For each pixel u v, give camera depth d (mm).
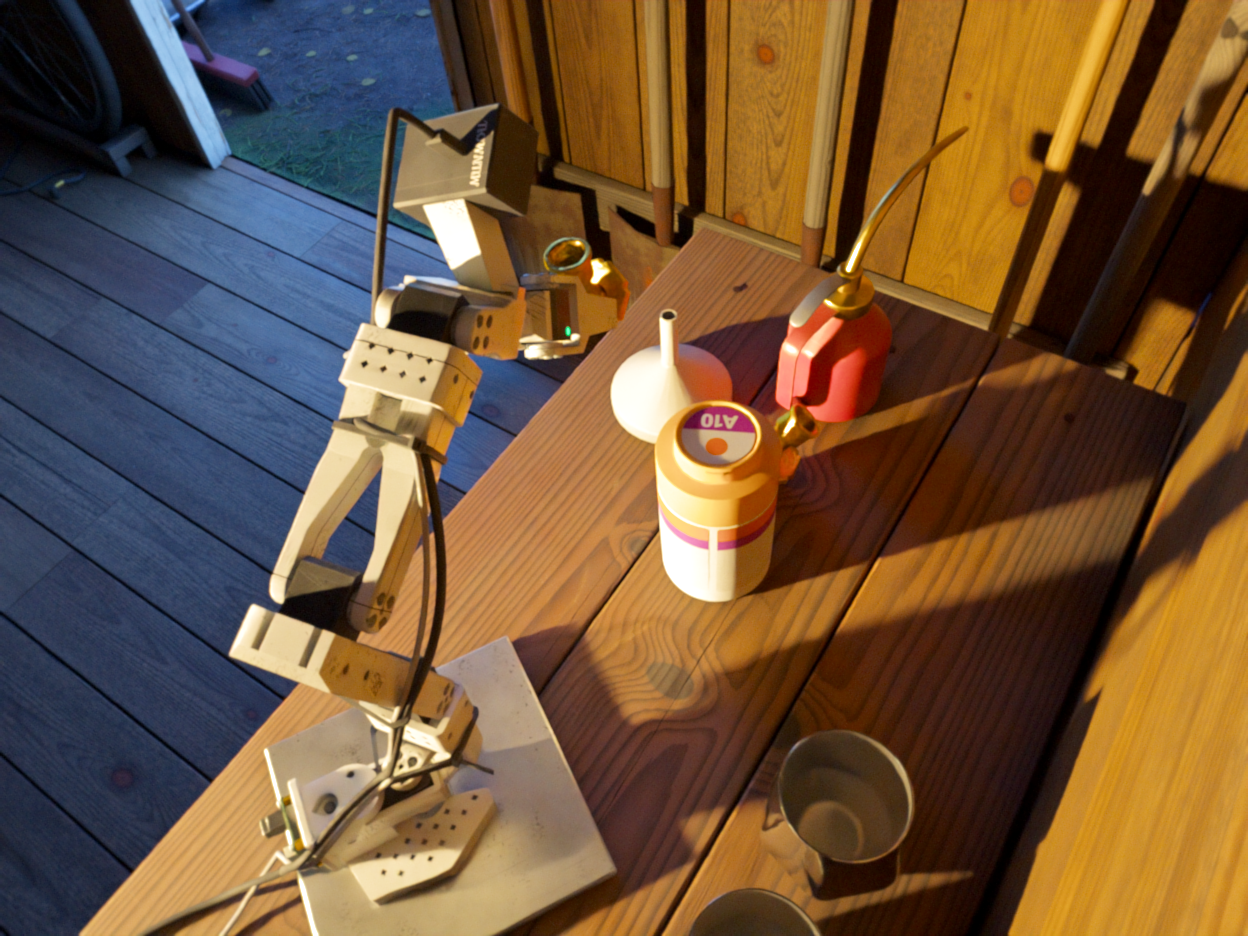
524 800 605
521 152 471
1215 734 305
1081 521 705
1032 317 1294
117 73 2296
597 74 1426
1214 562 425
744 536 618
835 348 717
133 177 2359
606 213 1603
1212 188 1038
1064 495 719
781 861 543
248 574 1642
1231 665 324
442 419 431
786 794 578
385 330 431
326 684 393
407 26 2695
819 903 565
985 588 679
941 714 627
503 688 651
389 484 422
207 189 2307
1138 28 967
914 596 679
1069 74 1038
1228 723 298
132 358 1980
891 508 725
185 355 1973
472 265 487
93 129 2364
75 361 1987
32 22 2358
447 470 1743
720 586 667
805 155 1315
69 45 2334
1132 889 311
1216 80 688
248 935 579
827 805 592
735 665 659
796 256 1427
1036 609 666
